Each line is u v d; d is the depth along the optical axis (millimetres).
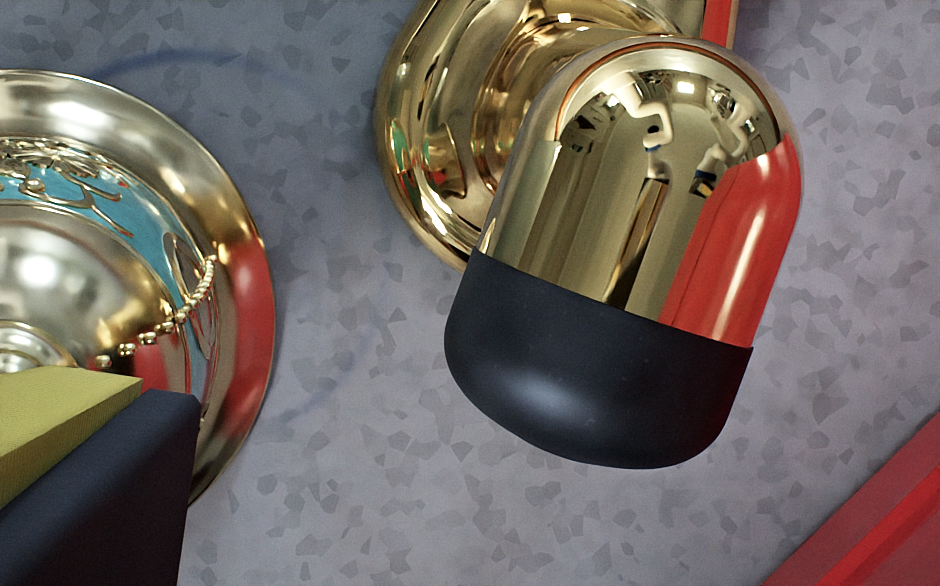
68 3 309
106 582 69
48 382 79
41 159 283
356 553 322
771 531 328
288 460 319
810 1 320
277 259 316
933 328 328
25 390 77
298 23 312
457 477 322
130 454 72
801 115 322
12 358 254
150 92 311
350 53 314
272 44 312
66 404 75
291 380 318
